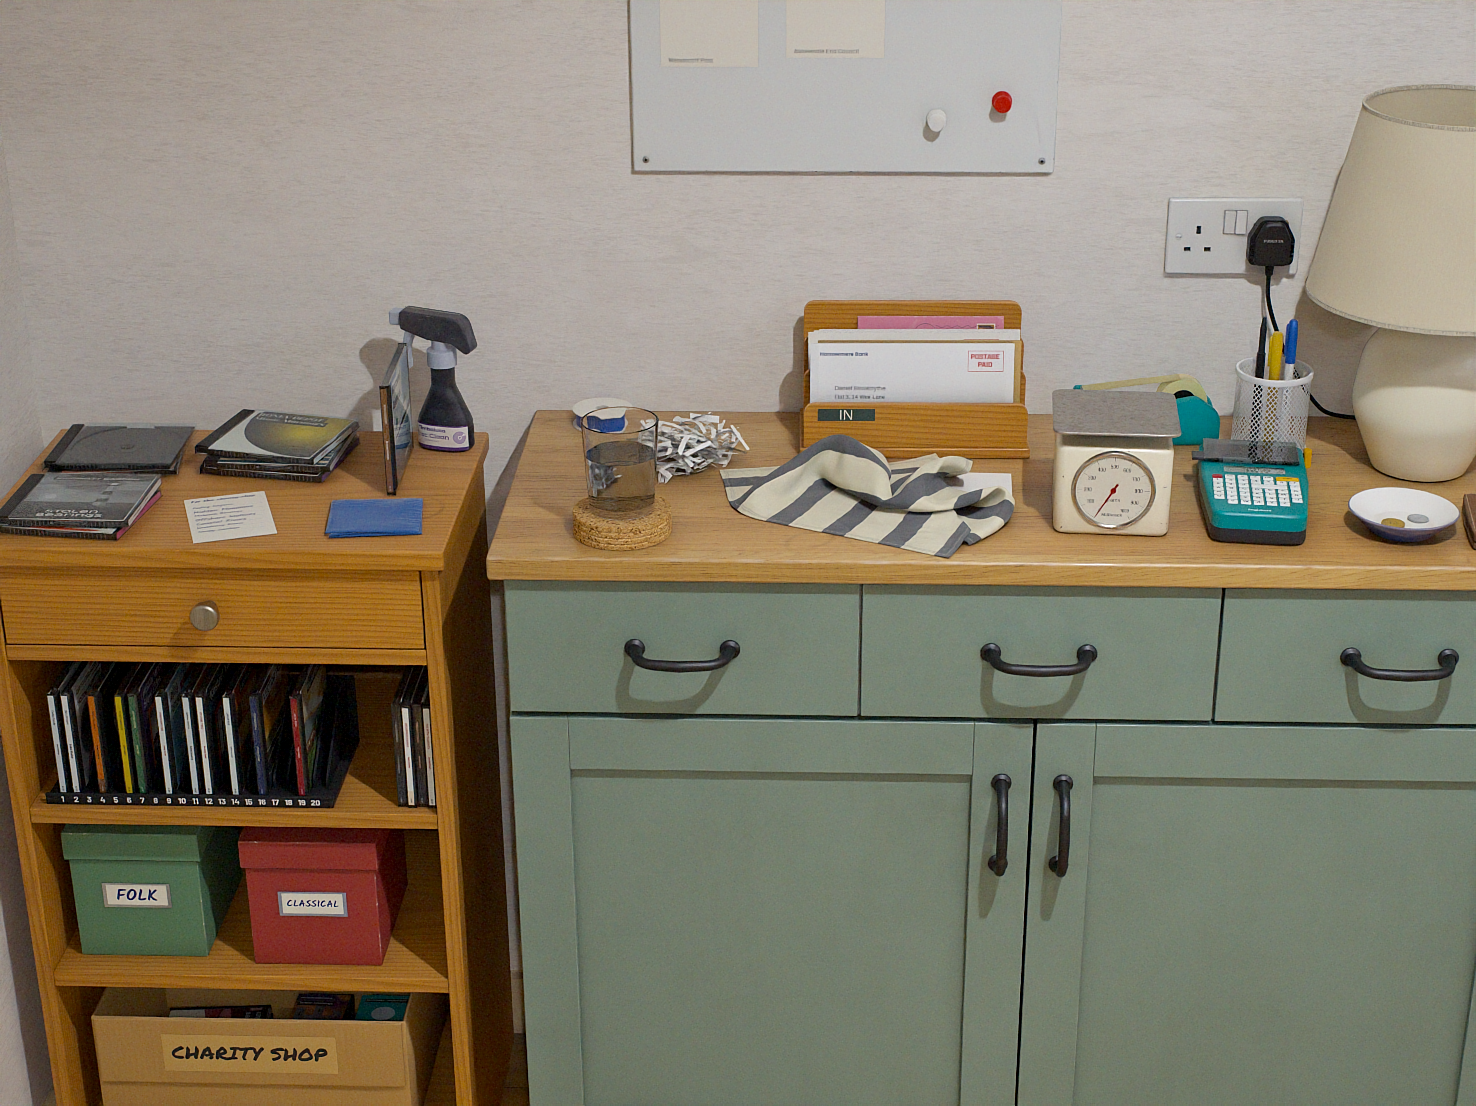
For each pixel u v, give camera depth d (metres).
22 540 2.434
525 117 2.588
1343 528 2.392
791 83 2.553
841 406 2.552
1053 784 2.427
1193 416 2.589
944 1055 2.581
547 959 2.541
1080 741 2.409
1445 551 2.338
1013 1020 2.549
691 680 2.398
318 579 2.433
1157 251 2.621
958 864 2.482
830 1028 2.572
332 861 2.595
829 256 2.639
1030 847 2.463
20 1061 2.712
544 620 2.377
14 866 2.685
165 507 2.512
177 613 2.455
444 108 2.588
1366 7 2.505
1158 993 2.538
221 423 2.749
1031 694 2.389
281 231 2.652
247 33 2.563
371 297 2.679
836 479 2.467
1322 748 2.401
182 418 2.748
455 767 2.547
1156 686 2.380
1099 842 2.465
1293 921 2.494
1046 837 2.456
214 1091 2.730
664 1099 2.619
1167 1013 2.547
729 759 2.434
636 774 2.454
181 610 2.454
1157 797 2.441
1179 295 2.641
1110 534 2.381
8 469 2.651
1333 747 2.400
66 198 2.646
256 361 2.716
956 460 2.457
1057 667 2.329
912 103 2.557
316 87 2.584
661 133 2.581
